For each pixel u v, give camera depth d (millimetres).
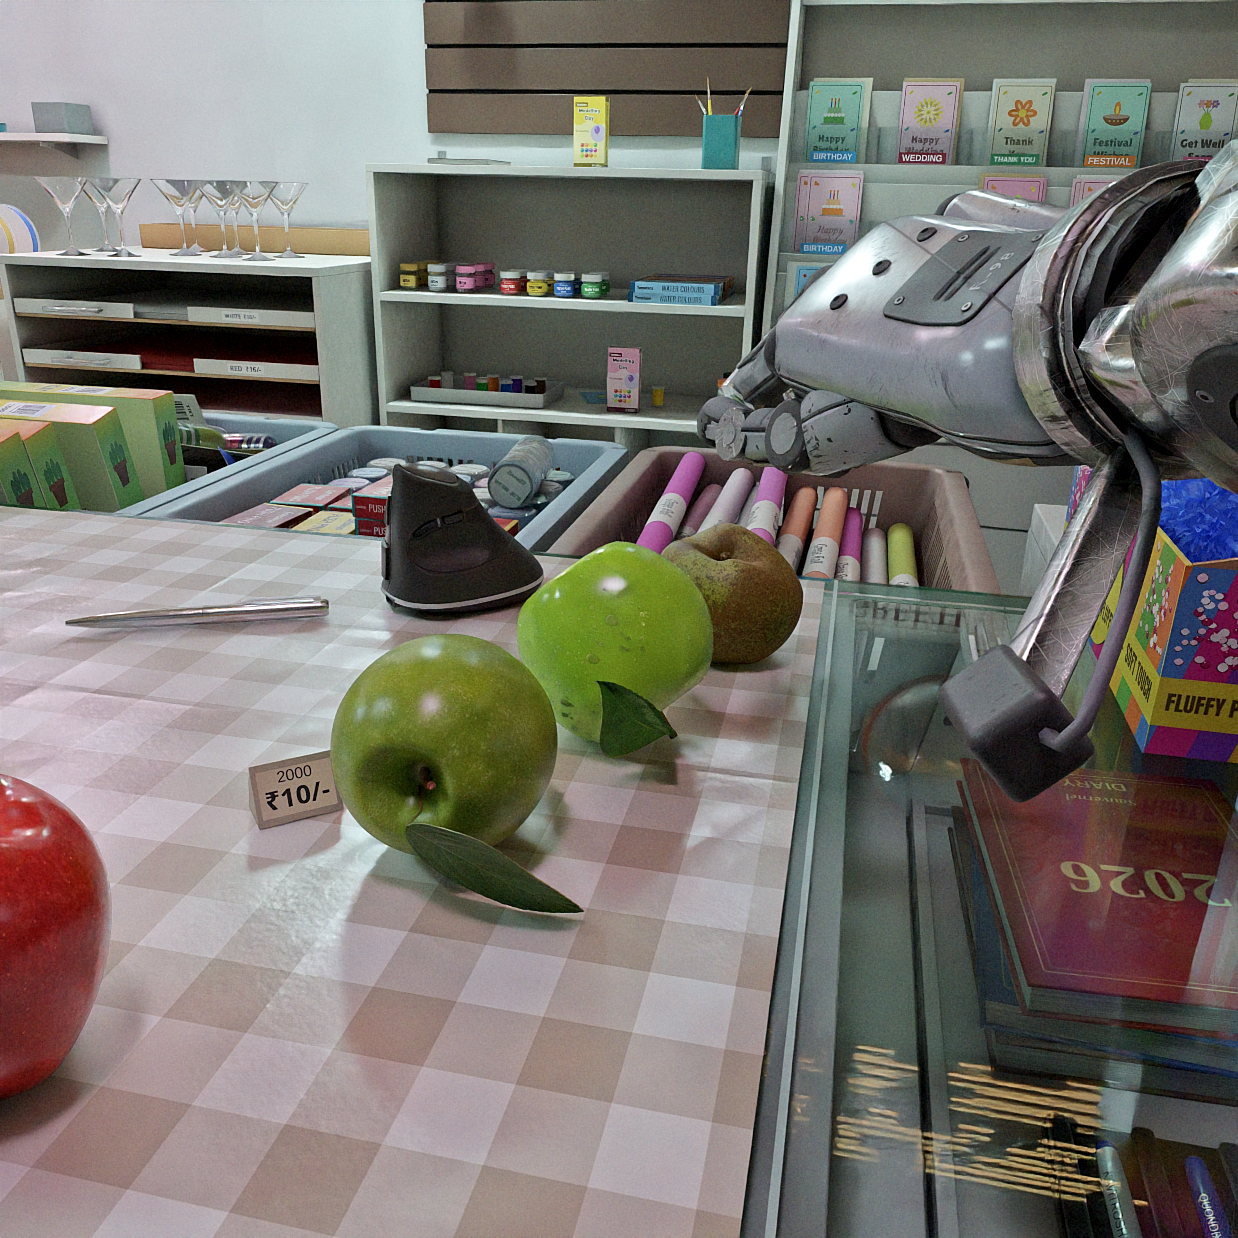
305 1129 276
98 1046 301
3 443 833
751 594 525
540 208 2753
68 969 268
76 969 271
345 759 356
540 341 2874
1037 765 194
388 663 366
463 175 2664
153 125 2905
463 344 2923
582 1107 284
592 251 2763
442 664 361
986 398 255
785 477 1053
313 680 527
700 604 448
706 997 324
